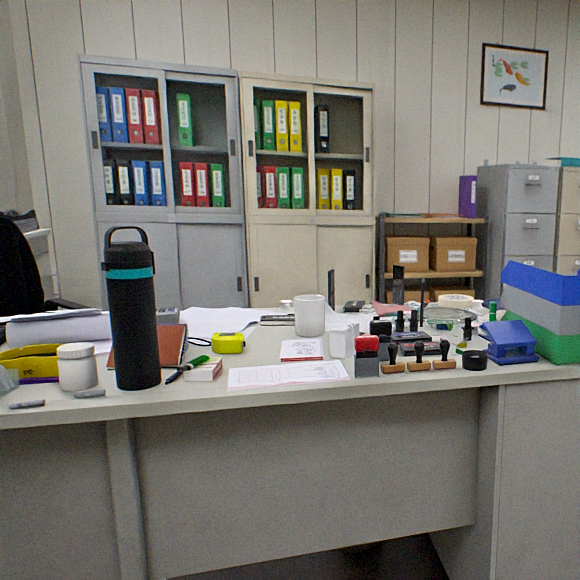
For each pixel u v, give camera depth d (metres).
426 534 1.896
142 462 1.111
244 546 1.217
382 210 4.434
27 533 1.068
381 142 4.323
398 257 4.187
